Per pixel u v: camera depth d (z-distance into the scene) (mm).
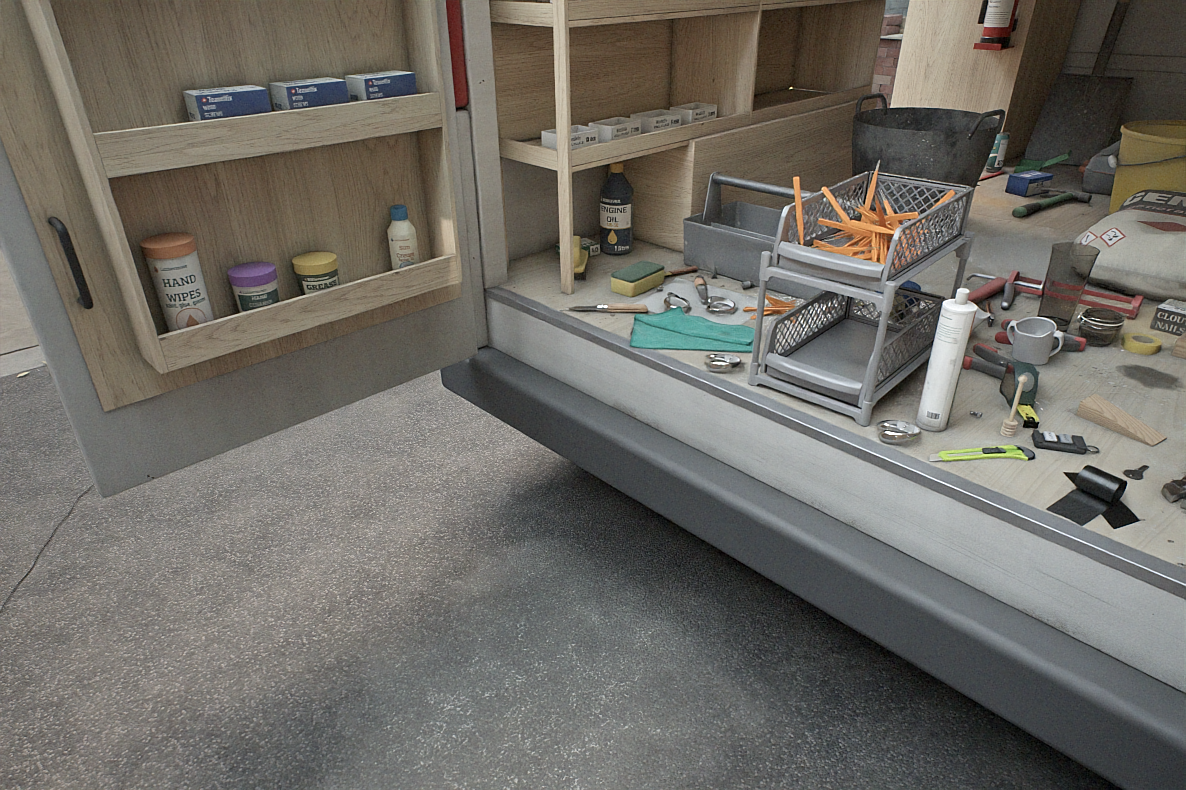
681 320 1686
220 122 1243
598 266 2046
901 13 6223
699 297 1850
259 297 1397
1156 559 1041
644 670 1637
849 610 1311
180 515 2113
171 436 1464
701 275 1942
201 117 1244
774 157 2243
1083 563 1084
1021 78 2826
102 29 1180
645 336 1647
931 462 1241
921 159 2134
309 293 1483
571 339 1739
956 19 2863
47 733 1533
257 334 1403
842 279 1284
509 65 1871
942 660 1210
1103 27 2940
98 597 1850
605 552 1963
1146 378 1475
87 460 1384
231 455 2366
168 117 1276
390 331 1719
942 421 1308
